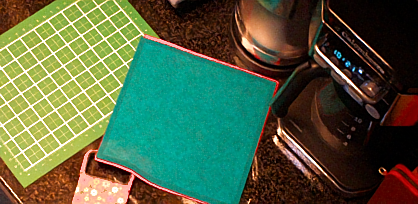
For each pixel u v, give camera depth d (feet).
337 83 4.729
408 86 3.951
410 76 3.952
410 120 4.236
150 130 5.234
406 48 3.997
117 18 5.477
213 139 5.213
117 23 5.466
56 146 5.217
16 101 5.308
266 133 5.241
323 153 5.069
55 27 5.460
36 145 5.220
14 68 5.376
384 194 4.671
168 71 5.343
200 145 5.202
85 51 5.408
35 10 5.508
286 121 5.133
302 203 5.102
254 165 5.178
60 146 5.217
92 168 5.181
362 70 4.131
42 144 5.222
